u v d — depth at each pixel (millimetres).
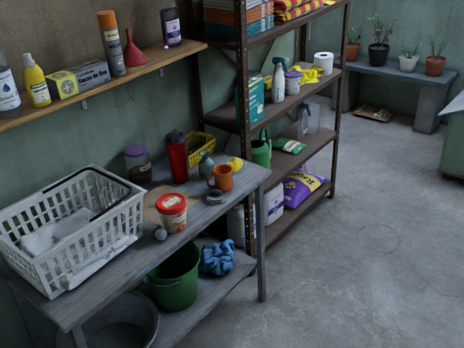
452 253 2686
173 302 2076
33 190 1758
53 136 1751
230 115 2312
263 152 2468
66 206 1750
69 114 1774
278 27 2126
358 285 2521
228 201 1875
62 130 1772
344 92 4146
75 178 1752
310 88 2527
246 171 2055
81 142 1853
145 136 2104
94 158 1925
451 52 3668
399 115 4142
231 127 2202
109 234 1724
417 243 2769
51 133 1741
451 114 3059
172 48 1905
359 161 3552
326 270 2624
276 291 2516
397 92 4089
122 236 1647
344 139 3848
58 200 1856
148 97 2047
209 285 2243
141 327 2055
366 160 3558
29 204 1639
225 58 2365
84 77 1559
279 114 2320
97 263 1572
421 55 3822
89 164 1795
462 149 3115
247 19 1966
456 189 3188
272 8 2084
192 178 2034
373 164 3506
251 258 2379
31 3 1544
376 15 3660
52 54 1651
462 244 2743
